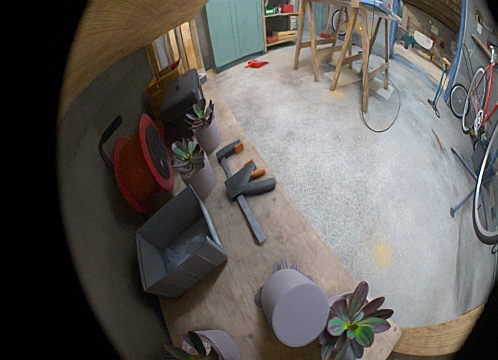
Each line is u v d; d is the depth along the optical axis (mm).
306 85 1412
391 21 1876
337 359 108
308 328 158
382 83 1537
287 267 292
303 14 1205
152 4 110
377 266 479
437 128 1034
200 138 507
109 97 263
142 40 352
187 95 523
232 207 424
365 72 974
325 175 785
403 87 1549
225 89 1464
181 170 331
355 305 186
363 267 490
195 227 373
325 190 731
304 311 169
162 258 291
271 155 883
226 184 446
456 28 2624
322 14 2799
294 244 358
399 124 1047
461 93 1066
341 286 283
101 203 148
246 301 269
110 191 212
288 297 173
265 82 1486
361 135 965
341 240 575
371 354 150
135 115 538
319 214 658
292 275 225
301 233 376
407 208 612
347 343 133
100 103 193
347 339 139
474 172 608
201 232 366
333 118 1082
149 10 123
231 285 290
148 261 216
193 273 250
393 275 434
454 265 302
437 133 984
